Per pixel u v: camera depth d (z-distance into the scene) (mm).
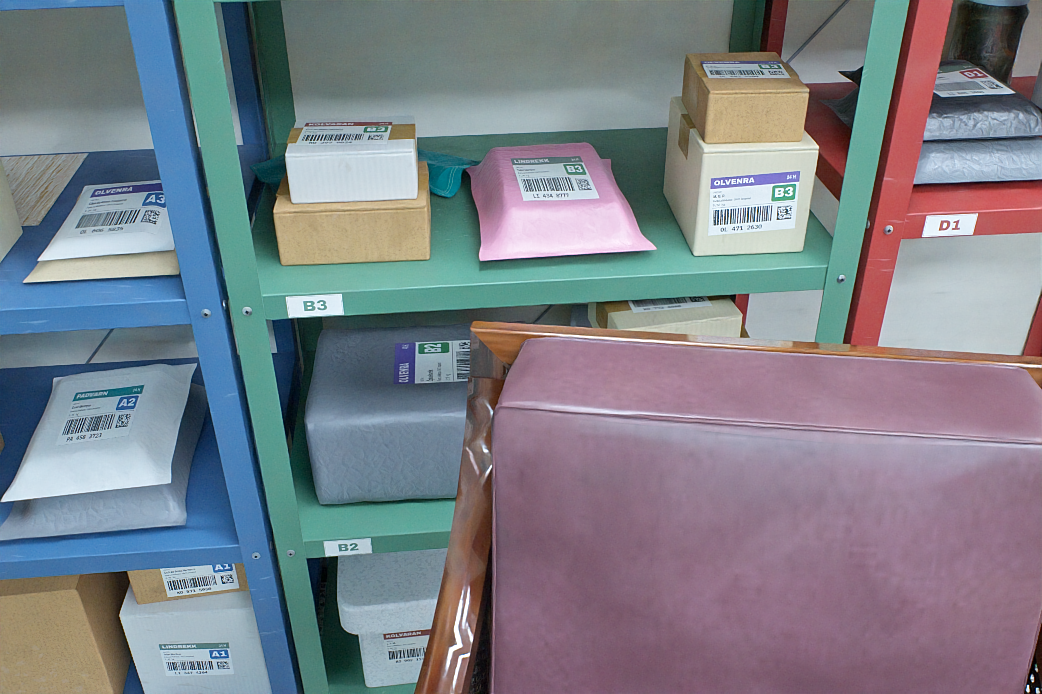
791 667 858
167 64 940
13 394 1556
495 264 1141
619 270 1128
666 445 821
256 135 1453
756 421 813
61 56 1371
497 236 1134
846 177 1075
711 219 1128
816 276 1142
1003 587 823
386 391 1296
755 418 814
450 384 1310
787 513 819
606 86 1472
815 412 819
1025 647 843
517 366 881
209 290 1072
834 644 847
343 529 1299
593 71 1458
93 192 1232
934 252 1684
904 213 1106
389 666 1528
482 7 1393
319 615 1832
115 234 1130
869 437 801
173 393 1426
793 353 896
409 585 1460
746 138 1094
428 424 1265
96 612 1449
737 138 1094
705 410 823
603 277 1116
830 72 1494
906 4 978
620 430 824
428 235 1133
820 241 1186
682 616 857
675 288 1132
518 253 1125
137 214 1171
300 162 1086
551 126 1497
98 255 1112
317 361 1357
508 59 1436
